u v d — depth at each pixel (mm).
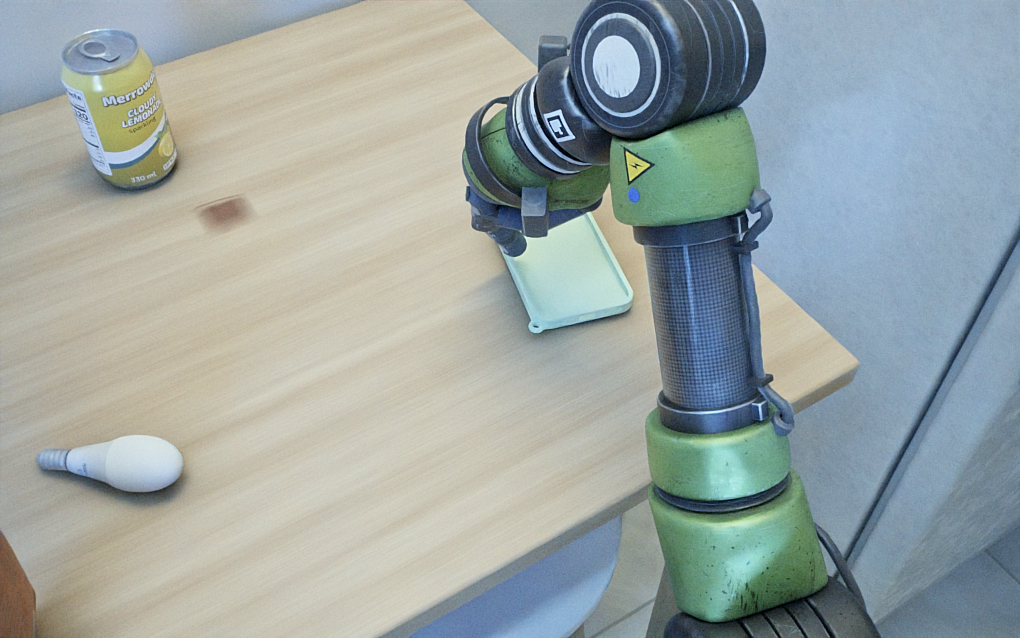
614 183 517
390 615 585
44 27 887
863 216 996
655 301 537
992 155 839
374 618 584
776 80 1025
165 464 616
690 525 540
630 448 663
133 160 795
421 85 922
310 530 621
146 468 613
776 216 1111
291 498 636
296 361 708
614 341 724
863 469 1157
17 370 700
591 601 918
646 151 492
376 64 943
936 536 1171
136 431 668
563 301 741
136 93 760
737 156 499
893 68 892
